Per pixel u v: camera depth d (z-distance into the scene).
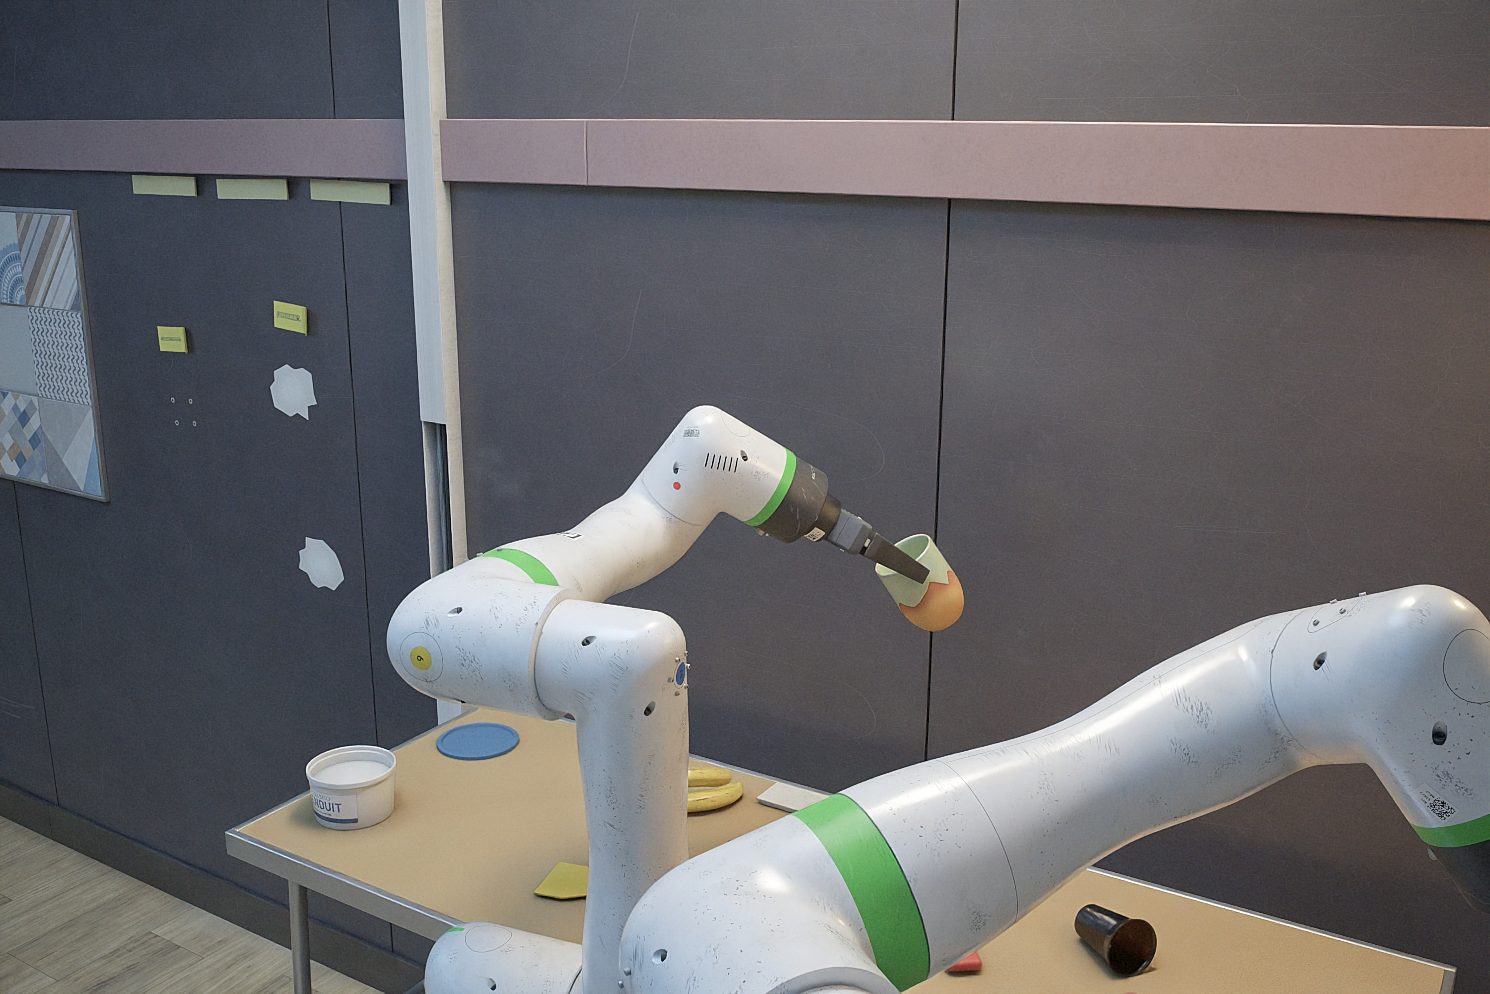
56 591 3.236
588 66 2.119
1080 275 1.787
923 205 1.880
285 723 2.878
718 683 2.248
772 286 2.033
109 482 3.025
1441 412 1.597
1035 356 1.843
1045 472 1.872
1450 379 1.584
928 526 1.984
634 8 2.053
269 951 3.026
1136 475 1.806
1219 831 1.852
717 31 1.988
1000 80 1.786
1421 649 0.788
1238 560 1.760
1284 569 1.731
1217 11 1.630
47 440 3.099
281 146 2.485
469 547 2.479
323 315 2.549
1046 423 1.856
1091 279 1.781
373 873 1.824
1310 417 1.675
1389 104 1.555
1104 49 1.708
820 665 2.135
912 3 1.826
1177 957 1.647
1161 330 1.748
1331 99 1.586
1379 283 1.602
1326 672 0.839
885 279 1.934
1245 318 1.690
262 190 2.562
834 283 1.978
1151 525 1.810
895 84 1.863
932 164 1.842
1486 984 1.709
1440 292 1.570
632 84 2.084
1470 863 0.811
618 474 2.262
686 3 2.005
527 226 2.250
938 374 1.924
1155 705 0.896
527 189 2.233
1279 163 1.614
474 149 2.250
